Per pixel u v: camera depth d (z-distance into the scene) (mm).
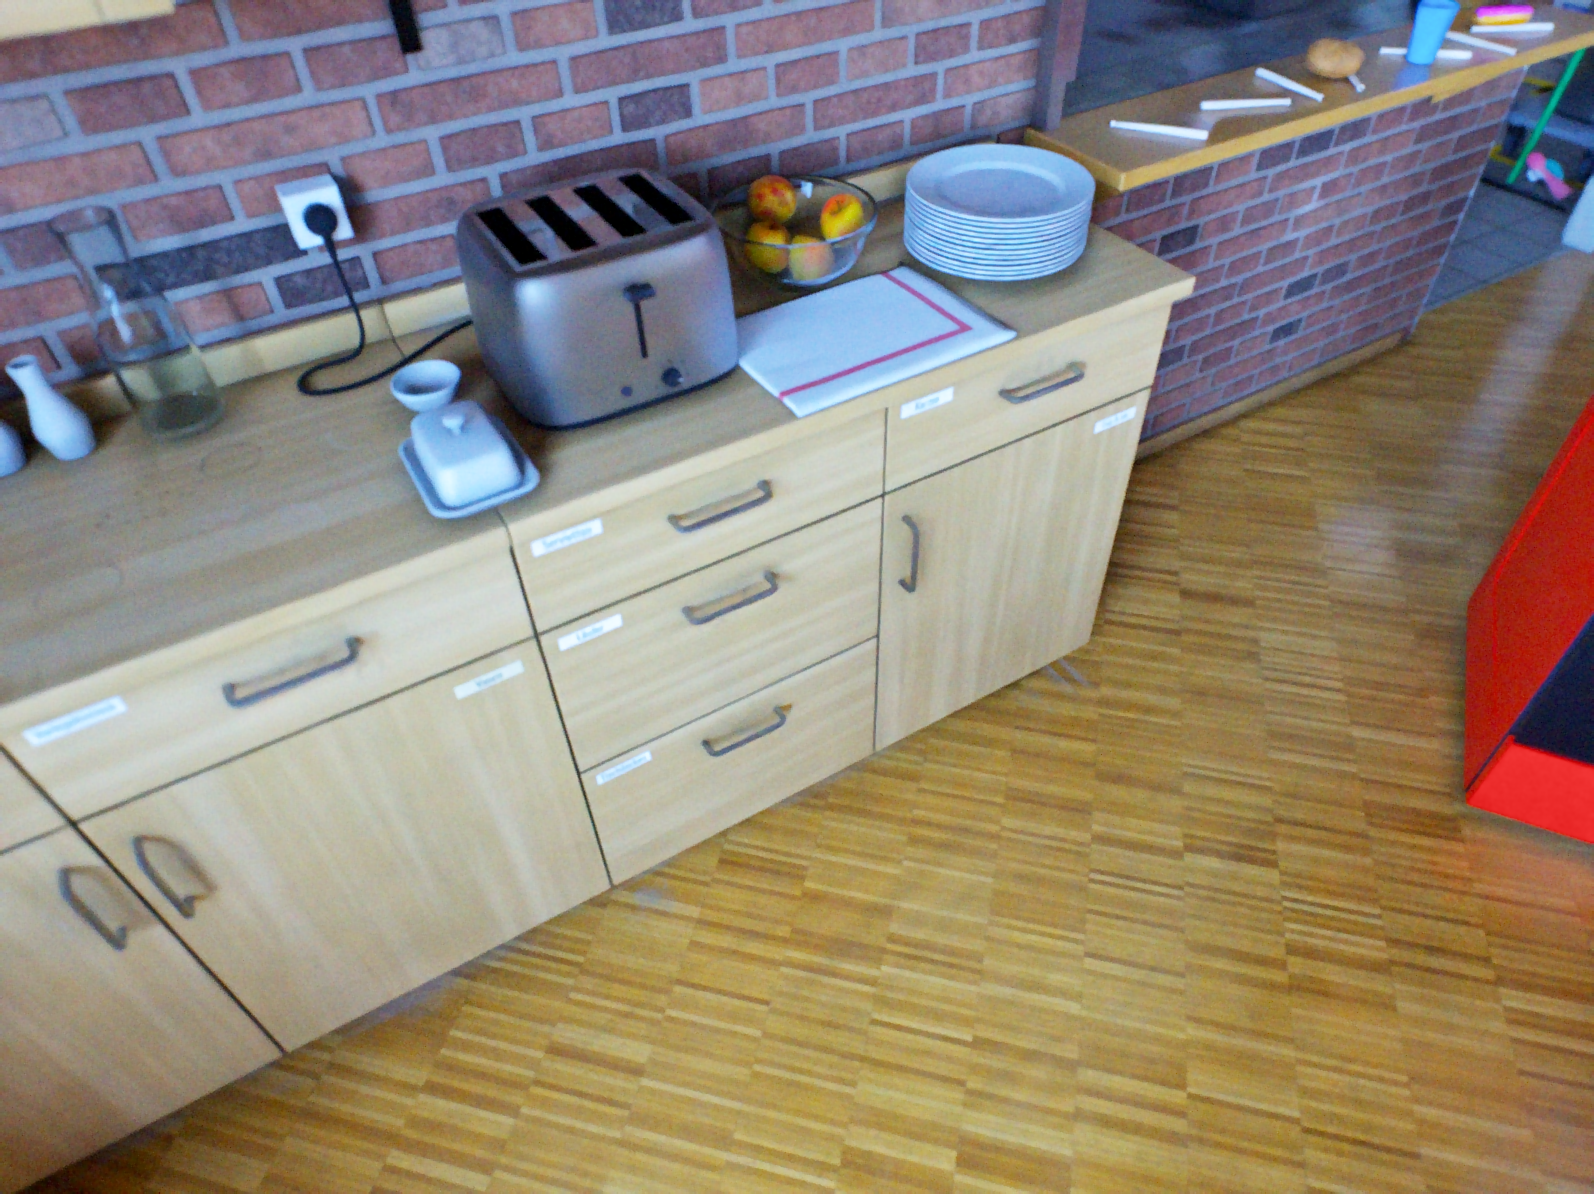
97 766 1063
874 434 1375
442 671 1230
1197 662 2136
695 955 1696
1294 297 2587
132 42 1107
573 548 1221
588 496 1164
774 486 1335
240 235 1271
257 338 1334
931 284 1491
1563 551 1747
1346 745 1975
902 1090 1536
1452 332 3053
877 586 1581
